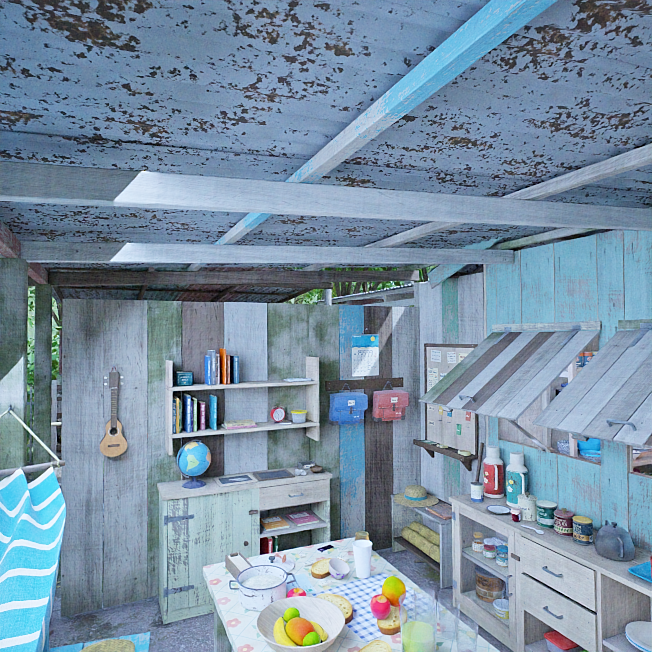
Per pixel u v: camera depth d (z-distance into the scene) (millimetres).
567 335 2888
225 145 1331
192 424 3389
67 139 1236
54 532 1561
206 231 2480
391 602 1814
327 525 3614
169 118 1173
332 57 925
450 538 3604
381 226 2543
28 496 1664
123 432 3357
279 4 781
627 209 2144
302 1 785
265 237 2697
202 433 3354
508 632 2873
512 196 1976
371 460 4133
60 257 2228
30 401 6861
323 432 3961
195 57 901
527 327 3215
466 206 1784
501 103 1182
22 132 1194
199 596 3229
